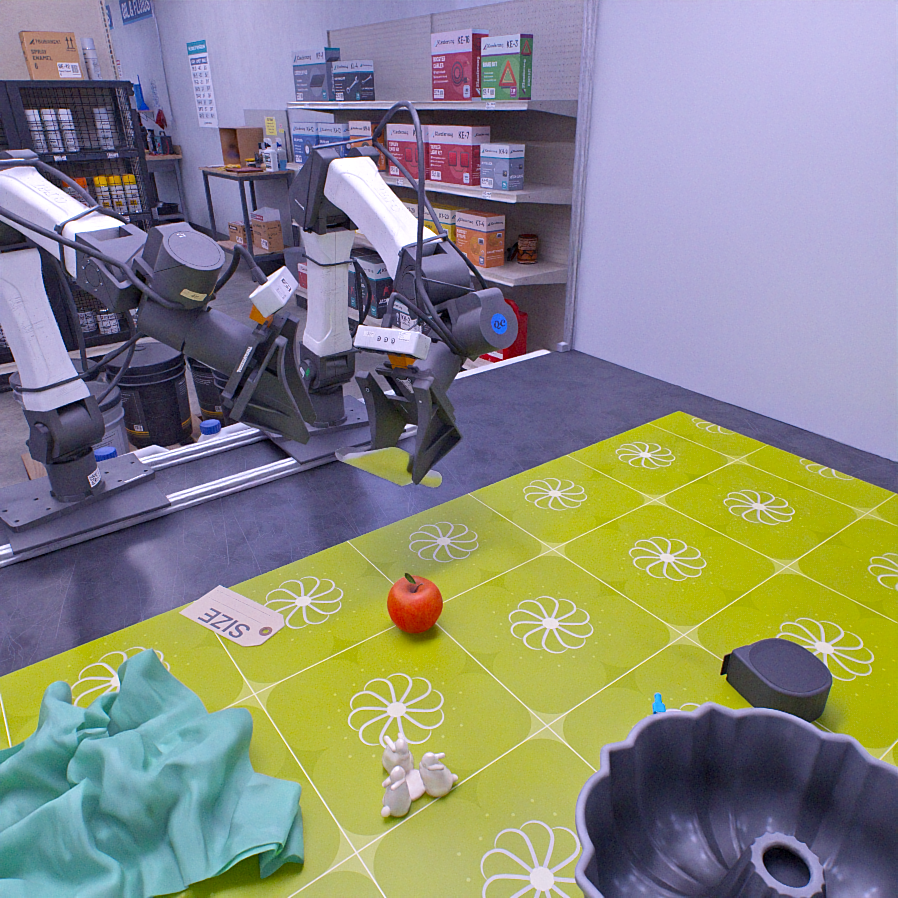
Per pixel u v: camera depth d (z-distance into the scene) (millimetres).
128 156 3801
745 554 893
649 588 834
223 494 1041
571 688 695
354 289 4584
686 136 1251
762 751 553
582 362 1548
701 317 1330
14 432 3348
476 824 566
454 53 3360
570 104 3163
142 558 904
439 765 580
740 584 839
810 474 1078
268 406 734
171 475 1104
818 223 1109
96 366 924
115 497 993
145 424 2844
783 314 1198
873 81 994
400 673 716
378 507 1010
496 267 3561
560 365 1533
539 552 903
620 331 1501
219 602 819
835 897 506
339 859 542
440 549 912
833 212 1086
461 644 753
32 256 855
